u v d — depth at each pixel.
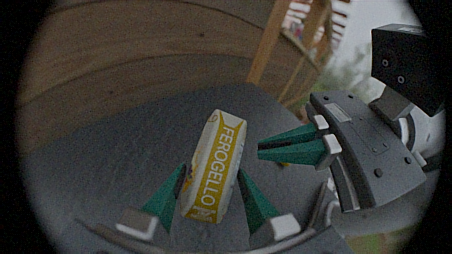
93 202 0.088
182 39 0.293
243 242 0.140
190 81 0.457
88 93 0.169
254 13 0.341
